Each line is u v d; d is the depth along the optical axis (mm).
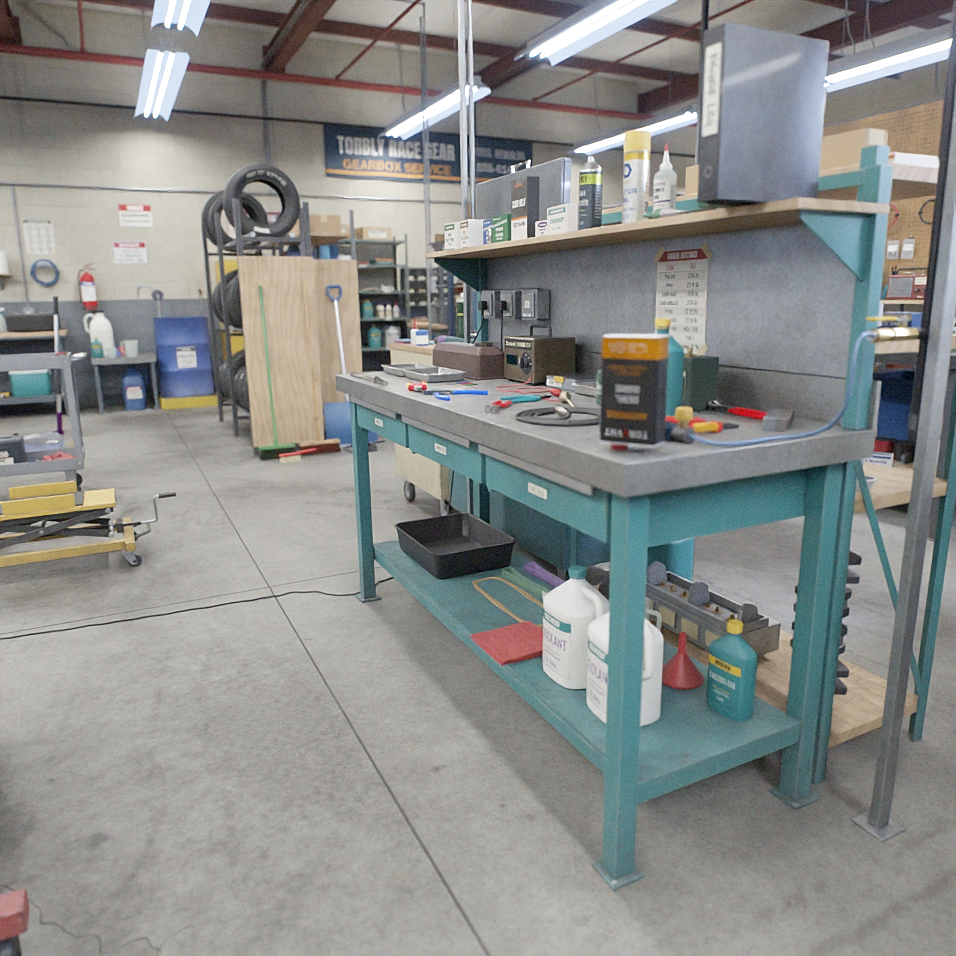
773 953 1354
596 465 1346
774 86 1355
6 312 8105
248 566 3392
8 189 7891
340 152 9331
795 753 1730
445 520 3012
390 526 3958
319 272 6092
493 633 2138
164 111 7988
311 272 5678
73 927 1431
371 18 8267
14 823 1723
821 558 1613
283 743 2031
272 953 1371
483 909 1467
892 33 8879
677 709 1765
